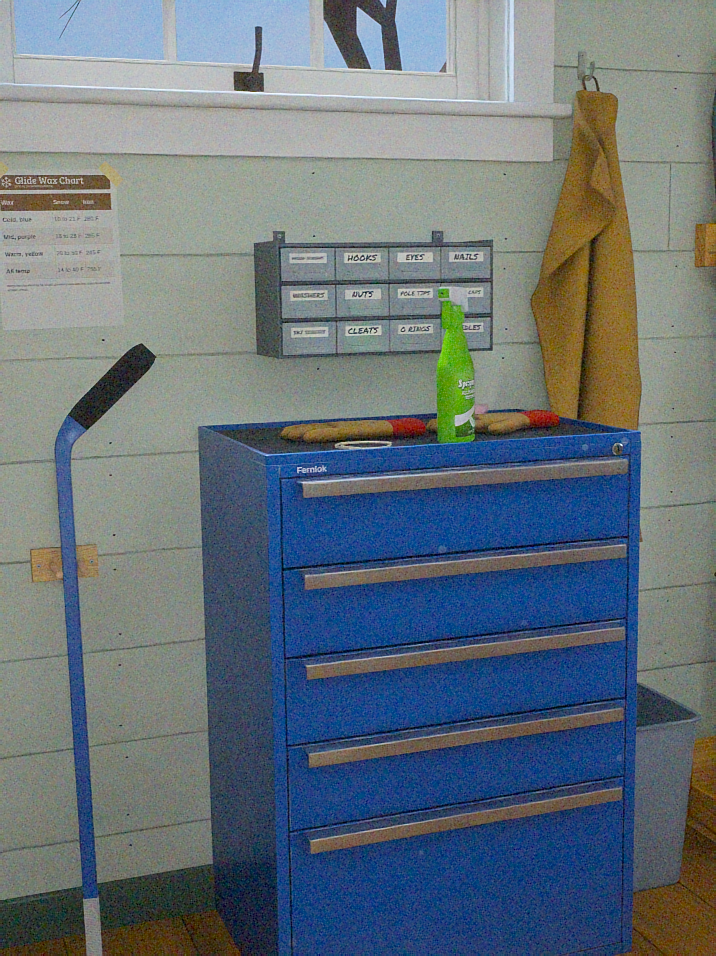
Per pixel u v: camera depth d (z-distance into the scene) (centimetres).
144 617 244.8
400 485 205.0
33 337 230.5
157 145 231.8
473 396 219.3
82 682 232.6
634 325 259.7
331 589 207.0
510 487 215.7
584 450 219.7
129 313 235.8
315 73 252.6
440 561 209.8
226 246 240.3
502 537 216.5
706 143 273.0
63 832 245.1
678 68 268.1
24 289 228.7
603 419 259.6
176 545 245.0
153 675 247.0
